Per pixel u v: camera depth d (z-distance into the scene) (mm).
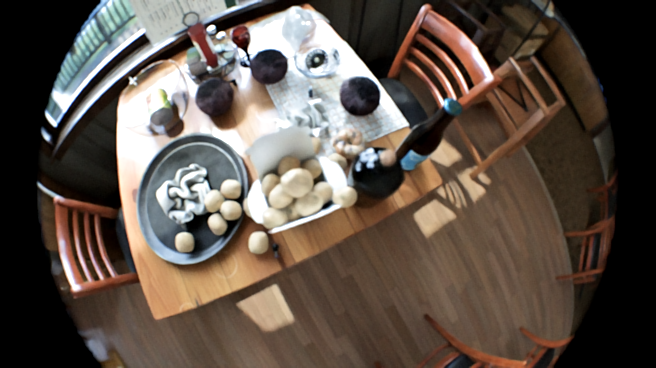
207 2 447
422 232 1264
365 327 1109
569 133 1563
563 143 1512
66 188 734
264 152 414
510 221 1286
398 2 1023
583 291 1047
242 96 622
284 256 502
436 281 1182
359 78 535
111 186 1104
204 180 528
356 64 659
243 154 570
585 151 1523
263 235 484
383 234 1259
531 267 1188
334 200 413
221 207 475
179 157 559
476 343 1054
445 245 1243
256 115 604
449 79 1607
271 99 620
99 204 1068
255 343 1064
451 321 1109
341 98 547
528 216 1297
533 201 1331
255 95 624
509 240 1249
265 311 1122
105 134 784
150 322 1042
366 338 1090
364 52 1351
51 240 440
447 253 1229
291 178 357
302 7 759
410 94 977
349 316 1126
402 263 1213
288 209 415
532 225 1278
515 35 1215
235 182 512
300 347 1068
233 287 477
